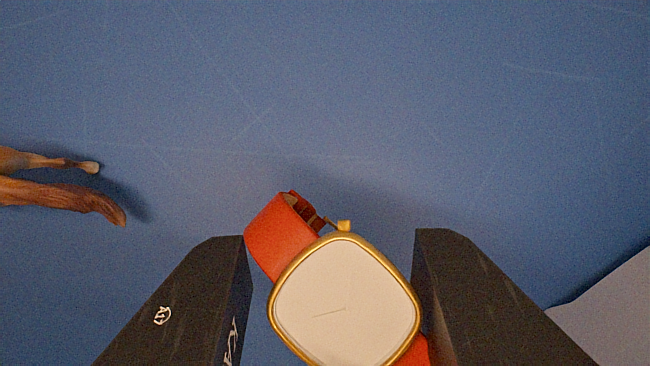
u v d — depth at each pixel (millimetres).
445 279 111
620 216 335
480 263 115
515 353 92
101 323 349
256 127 347
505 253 338
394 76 343
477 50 341
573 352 91
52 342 351
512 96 340
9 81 354
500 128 340
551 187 338
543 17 339
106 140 351
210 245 127
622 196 336
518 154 339
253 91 347
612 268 335
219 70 348
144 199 349
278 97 346
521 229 338
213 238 130
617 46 337
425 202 341
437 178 341
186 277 117
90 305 350
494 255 339
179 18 350
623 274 306
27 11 355
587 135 337
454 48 342
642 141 336
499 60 340
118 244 350
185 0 350
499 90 340
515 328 97
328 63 345
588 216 336
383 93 343
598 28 338
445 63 342
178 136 349
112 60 352
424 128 342
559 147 338
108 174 351
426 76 342
